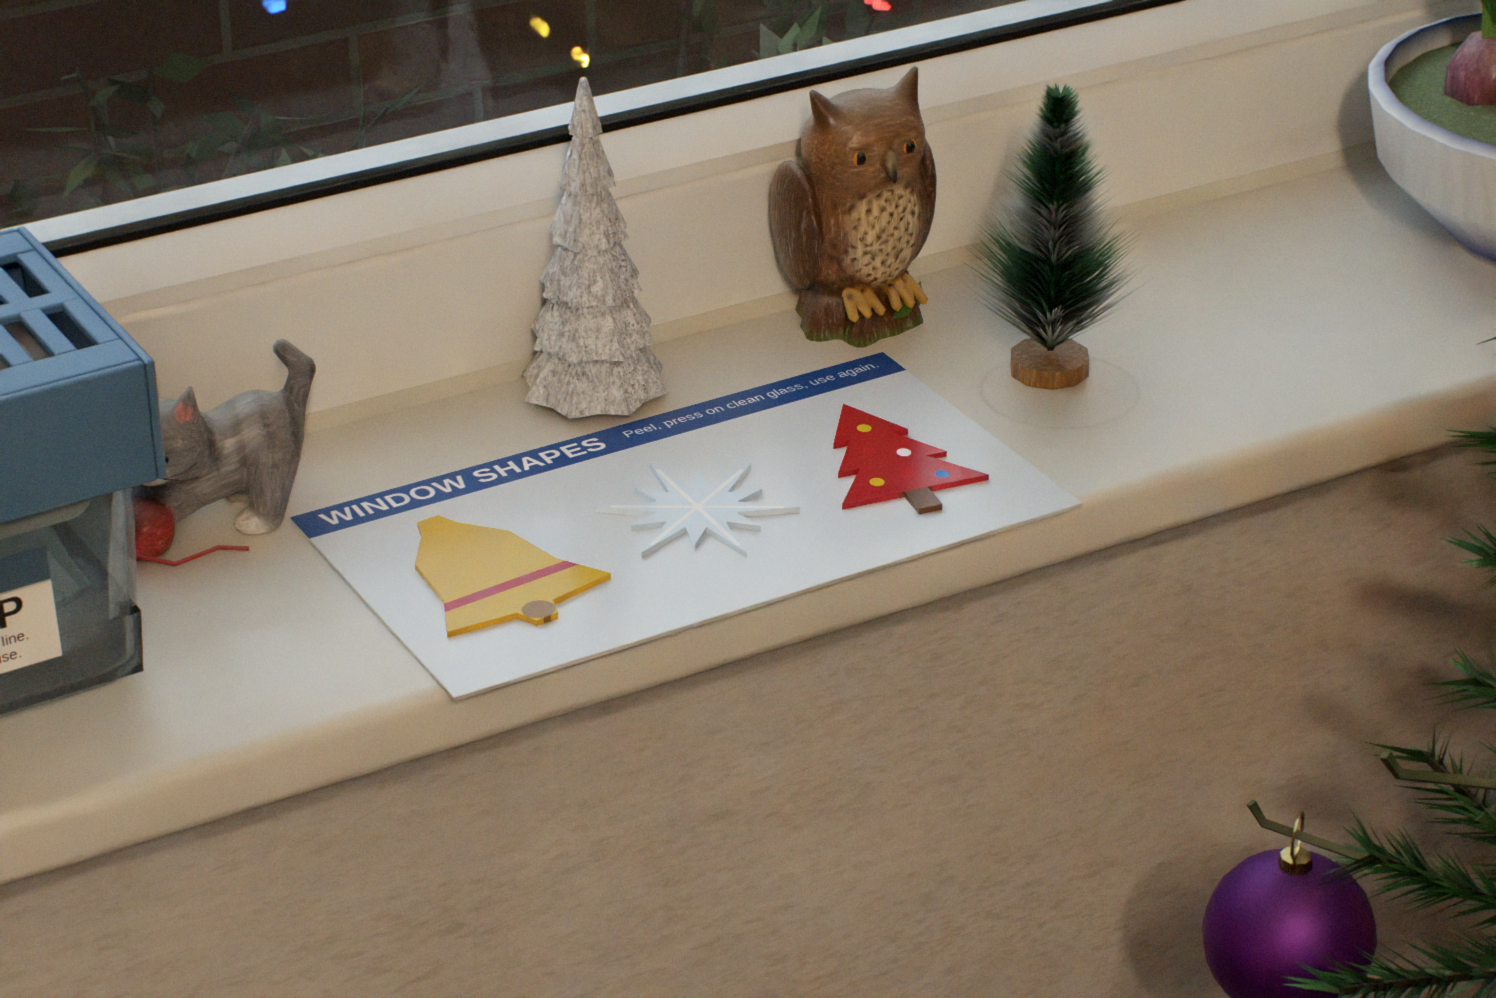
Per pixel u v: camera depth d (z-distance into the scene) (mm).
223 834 975
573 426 1082
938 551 1018
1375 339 1128
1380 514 1152
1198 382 1103
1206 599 1129
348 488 1049
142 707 945
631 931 1069
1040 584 1089
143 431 910
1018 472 1050
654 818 1053
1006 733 1111
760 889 1088
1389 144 1157
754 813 1072
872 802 1095
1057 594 1095
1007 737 1112
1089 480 1049
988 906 1143
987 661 1093
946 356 1120
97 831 914
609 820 1044
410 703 948
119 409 903
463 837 1019
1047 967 1171
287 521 1032
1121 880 1170
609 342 1073
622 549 1013
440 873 1021
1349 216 1210
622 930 1067
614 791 1040
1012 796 1126
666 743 1042
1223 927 971
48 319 924
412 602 988
